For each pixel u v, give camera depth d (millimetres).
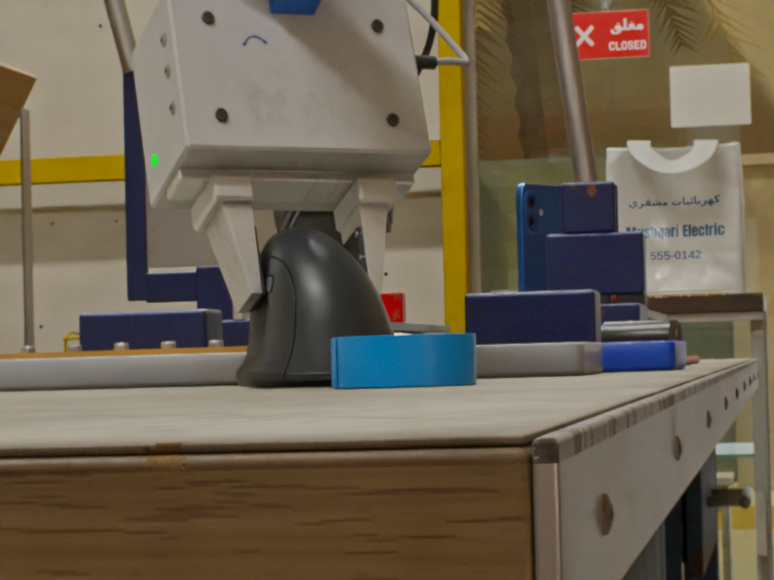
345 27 1123
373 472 346
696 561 2203
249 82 1091
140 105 1131
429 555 344
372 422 431
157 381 1238
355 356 927
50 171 3000
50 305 3055
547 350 1202
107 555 353
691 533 2205
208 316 1575
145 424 466
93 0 3053
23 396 1021
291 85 1099
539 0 17338
